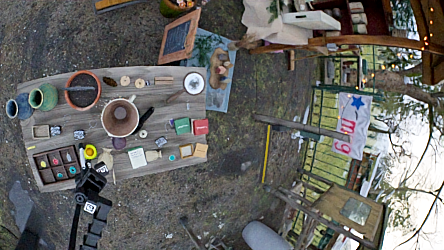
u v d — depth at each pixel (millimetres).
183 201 1906
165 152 854
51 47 804
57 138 536
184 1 1034
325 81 2856
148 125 773
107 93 631
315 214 1875
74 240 553
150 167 827
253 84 2045
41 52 756
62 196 1119
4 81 560
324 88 2602
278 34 1042
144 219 1675
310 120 2997
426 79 674
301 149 3133
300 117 2834
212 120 1853
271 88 2240
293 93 2556
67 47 898
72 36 891
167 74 760
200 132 858
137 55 1268
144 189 1606
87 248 374
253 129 2230
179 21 1141
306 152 3168
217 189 2148
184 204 1924
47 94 391
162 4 1087
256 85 2068
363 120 2016
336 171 5324
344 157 5518
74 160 598
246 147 2240
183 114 858
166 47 1278
